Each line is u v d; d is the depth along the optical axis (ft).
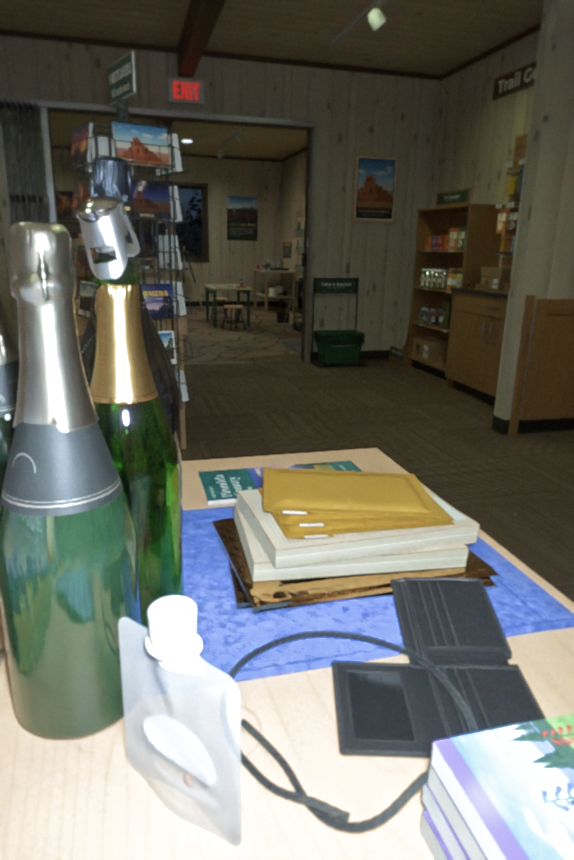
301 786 1.184
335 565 1.860
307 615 1.741
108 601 1.226
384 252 20.025
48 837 1.088
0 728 1.330
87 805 1.152
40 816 1.128
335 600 1.771
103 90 16.616
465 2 13.348
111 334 1.400
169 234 5.853
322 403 14.862
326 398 15.371
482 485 9.829
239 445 11.565
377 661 1.573
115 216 1.318
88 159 5.379
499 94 16.055
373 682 1.464
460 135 18.045
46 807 1.146
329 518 1.888
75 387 1.163
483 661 1.556
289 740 1.314
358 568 1.881
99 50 16.330
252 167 37.070
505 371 12.400
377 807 1.160
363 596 1.831
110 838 1.089
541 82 10.892
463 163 17.970
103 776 1.215
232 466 2.955
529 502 9.196
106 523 1.204
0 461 1.832
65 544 1.155
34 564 1.151
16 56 15.882
